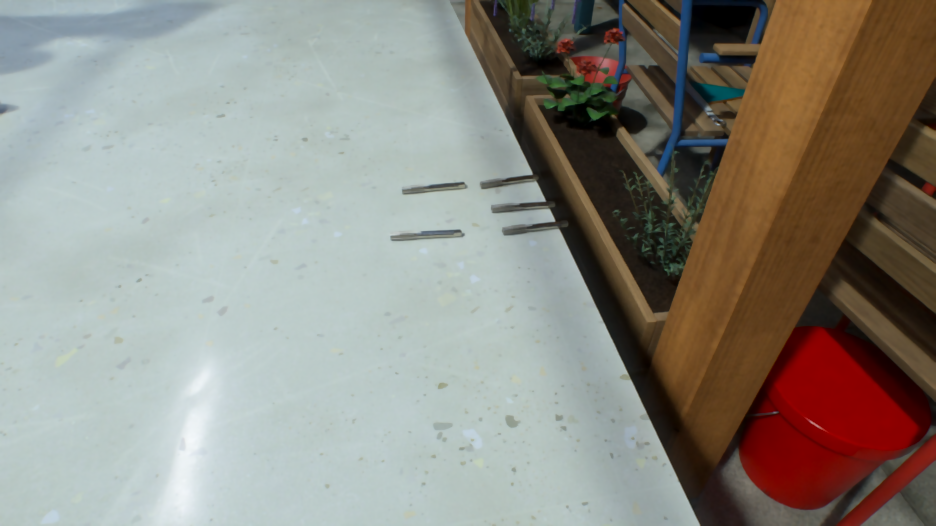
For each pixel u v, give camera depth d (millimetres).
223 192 606
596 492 366
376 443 385
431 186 622
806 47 544
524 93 1752
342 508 349
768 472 1120
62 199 582
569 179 1293
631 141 1441
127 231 547
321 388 418
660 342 903
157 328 454
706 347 768
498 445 389
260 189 614
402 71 884
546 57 1925
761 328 745
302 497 354
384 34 1010
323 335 458
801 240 650
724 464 1209
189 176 626
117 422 387
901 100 548
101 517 338
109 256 518
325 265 523
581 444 392
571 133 1502
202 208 582
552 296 506
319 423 395
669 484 372
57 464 362
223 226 560
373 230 568
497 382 430
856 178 604
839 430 951
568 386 430
